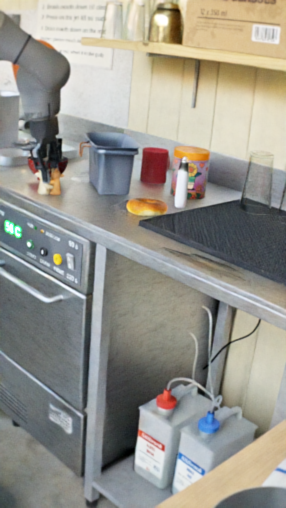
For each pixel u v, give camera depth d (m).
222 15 1.396
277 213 1.555
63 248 1.487
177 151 1.631
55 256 1.503
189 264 1.200
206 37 1.446
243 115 1.738
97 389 1.531
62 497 1.726
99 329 1.469
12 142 2.102
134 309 1.608
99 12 2.078
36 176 1.762
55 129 1.513
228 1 1.374
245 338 1.898
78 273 1.461
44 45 1.371
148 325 1.673
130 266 1.543
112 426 1.707
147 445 1.632
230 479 0.614
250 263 1.211
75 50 2.215
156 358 1.751
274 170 1.680
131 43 1.632
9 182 1.676
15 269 1.682
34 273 1.612
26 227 1.594
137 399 1.751
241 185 1.777
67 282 1.506
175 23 1.584
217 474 0.621
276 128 1.664
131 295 1.581
